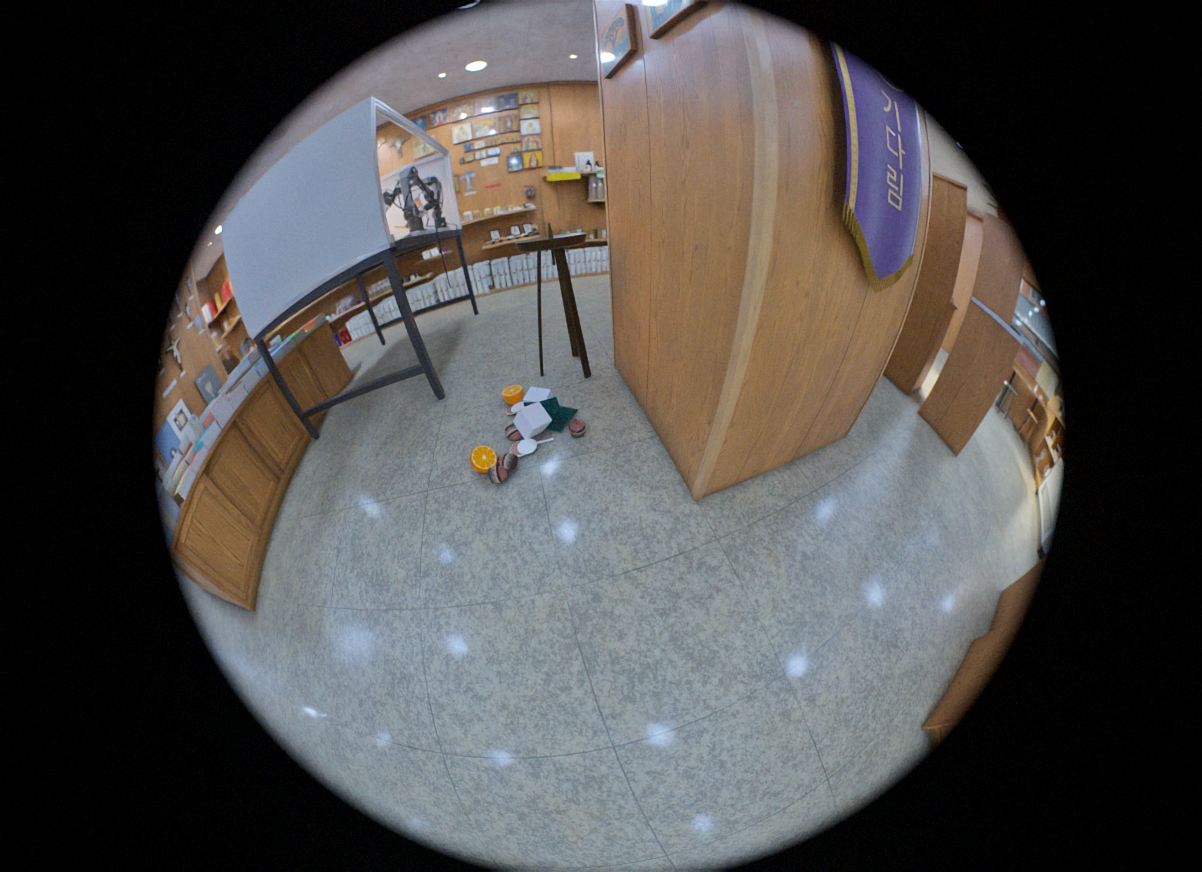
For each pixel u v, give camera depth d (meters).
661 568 0.684
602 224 2.786
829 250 0.345
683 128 0.315
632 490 0.872
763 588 0.605
